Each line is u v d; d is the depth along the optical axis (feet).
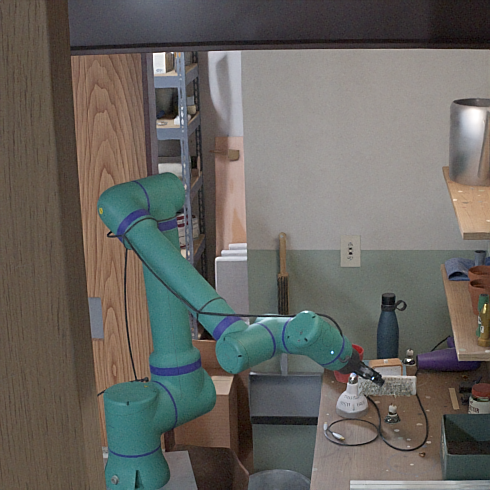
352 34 5.293
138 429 9.544
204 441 14.038
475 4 5.164
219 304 8.729
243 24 5.348
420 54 11.065
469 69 11.042
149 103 11.251
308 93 11.348
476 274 8.947
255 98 11.437
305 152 11.546
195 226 18.745
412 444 9.298
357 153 11.476
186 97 17.063
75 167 1.817
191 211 17.609
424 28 5.236
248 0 5.308
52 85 1.677
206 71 18.413
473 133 8.907
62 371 1.824
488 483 8.158
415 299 11.888
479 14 5.177
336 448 9.303
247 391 14.864
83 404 1.866
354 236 11.744
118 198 9.277
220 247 18.846
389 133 11.365
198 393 10.027
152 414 9.609
